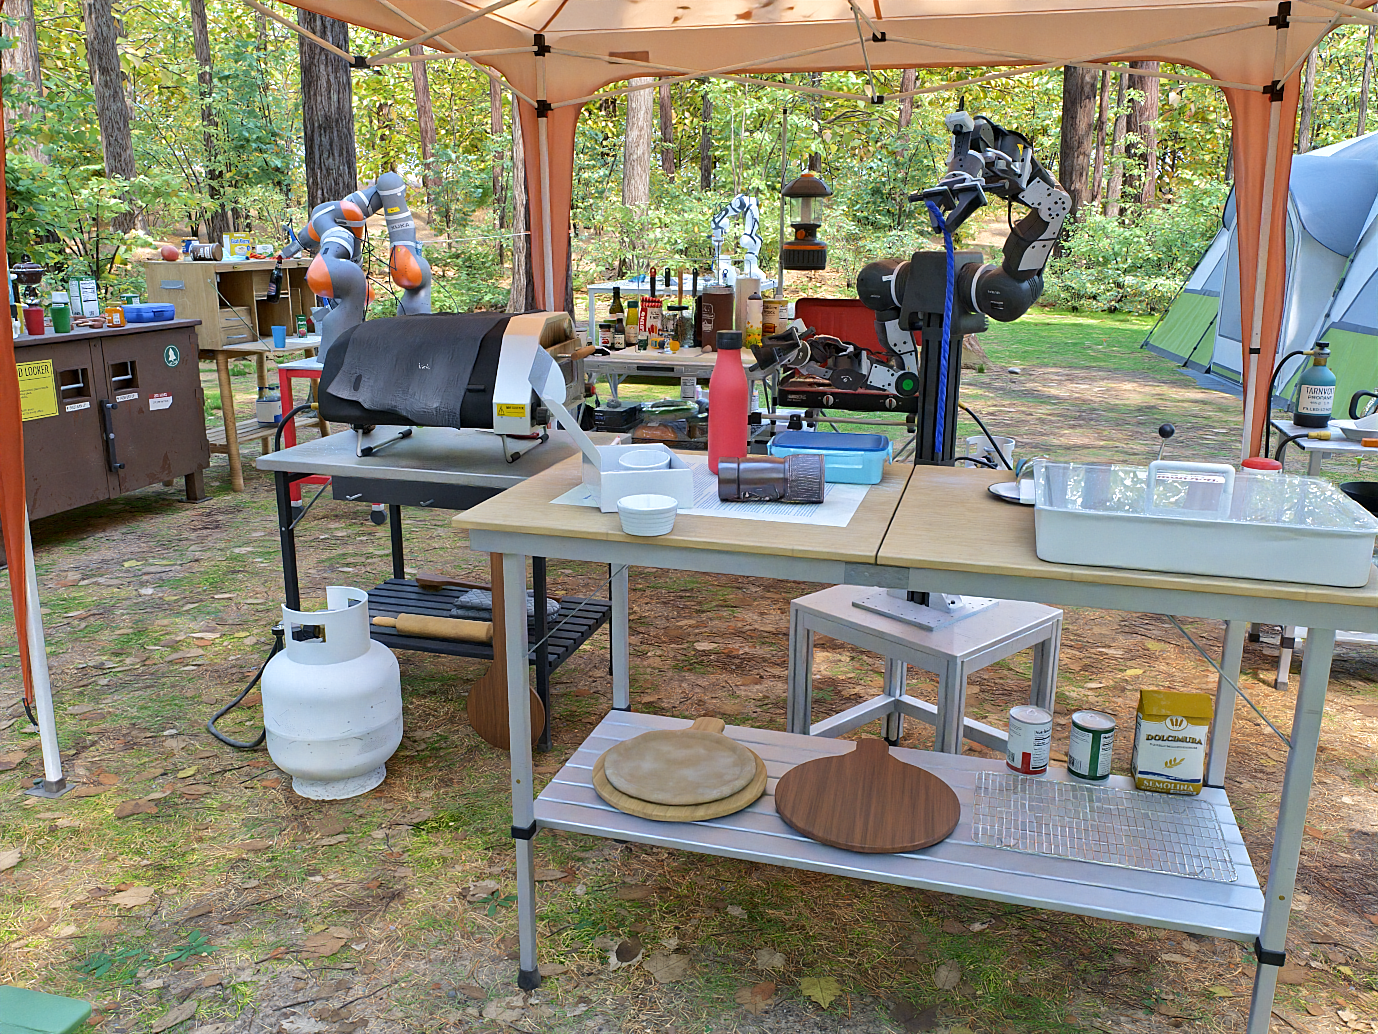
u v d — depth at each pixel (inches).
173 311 200.00
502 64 182.18
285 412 190.90
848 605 97.37
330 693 97.10
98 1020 73.21
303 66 282.88
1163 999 75.66
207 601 154.15
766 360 91.90
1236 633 76.48
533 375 71.60
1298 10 159.33
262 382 244.66
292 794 102.27
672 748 82.49
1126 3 165.66
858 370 96.78
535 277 200.78
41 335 172.74
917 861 69.76
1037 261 82.62
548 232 200.19
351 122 292.17
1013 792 78.36
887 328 94.54
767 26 182.83
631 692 124.75
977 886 67.15
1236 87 165.70
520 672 70.57
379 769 104.30
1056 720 118.34
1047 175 76.34
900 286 91.46
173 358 198.10
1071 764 80.51
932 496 72.94
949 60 176.39
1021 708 82.00
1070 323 601.34
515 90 184.50
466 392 104.47
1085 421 299.93
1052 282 678.48
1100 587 58.03
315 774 98.94
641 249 784.60
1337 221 315.82
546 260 201.63
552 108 194.41
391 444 117.68
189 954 79.77
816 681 128.08
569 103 193.15
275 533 188.07
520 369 103.75
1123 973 78.29
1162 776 77.81
